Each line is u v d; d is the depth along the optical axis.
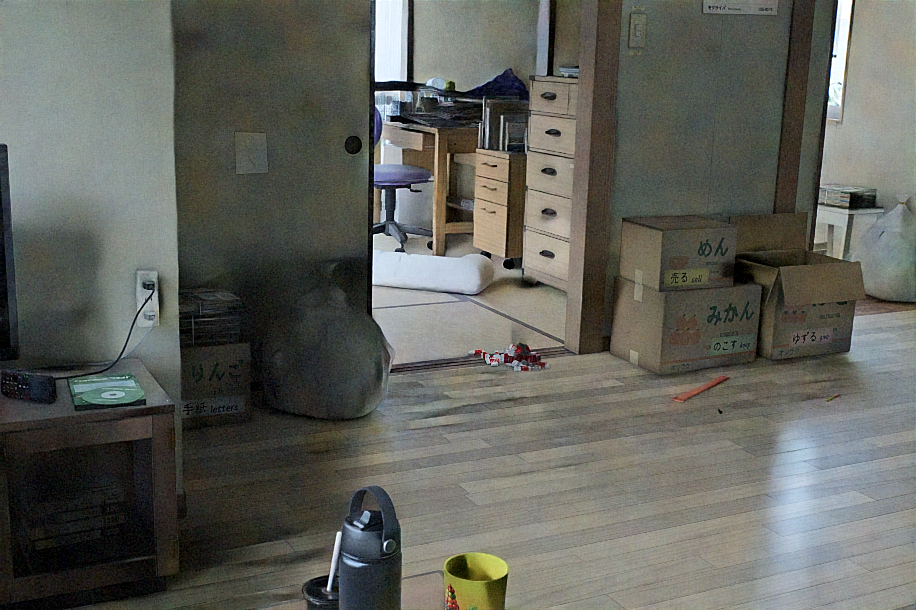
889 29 5.668
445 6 7.117
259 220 3.624
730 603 2.375
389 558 1.283
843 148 5.999
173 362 2.630
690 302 4.028
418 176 6.150
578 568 2.515
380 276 5.323
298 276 3.725
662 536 2.694
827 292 4.269
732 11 4.260
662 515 2.816
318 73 3.607
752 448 3.312
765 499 2.936
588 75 4.069
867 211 5.655
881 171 5.782
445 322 4.714
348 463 3.103
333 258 3.767
